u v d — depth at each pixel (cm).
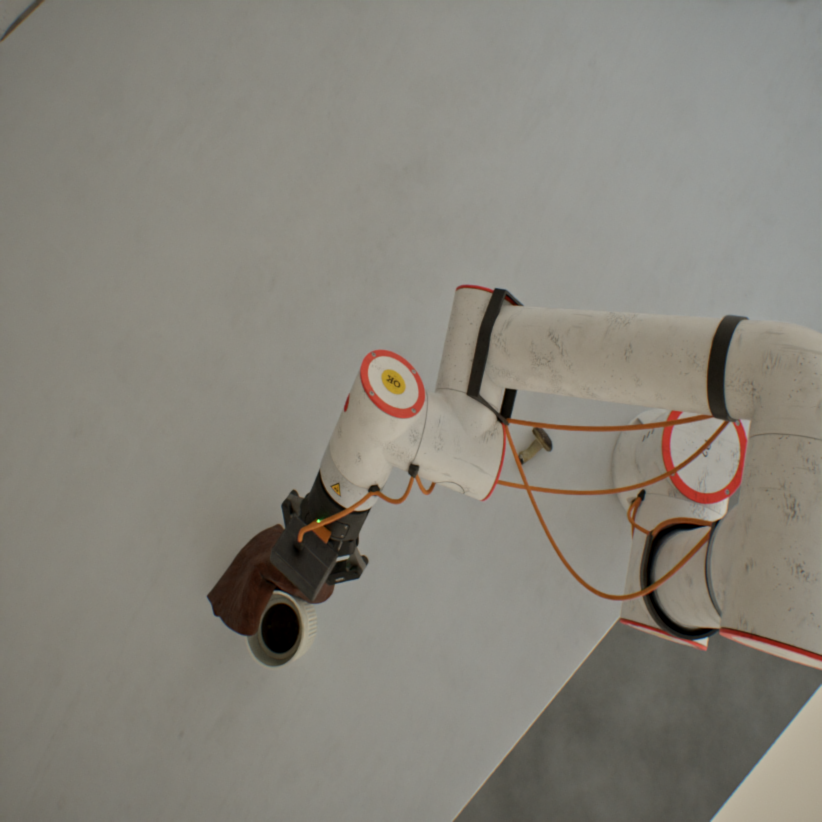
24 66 143.7
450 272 139.3
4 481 133.3
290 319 137.8
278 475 134.0
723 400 81.0
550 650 130.5
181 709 128.5
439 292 138.8
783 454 73.3
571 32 145.9
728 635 75.9
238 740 127.9
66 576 131.2
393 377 96.5
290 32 145.3
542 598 131.6
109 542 132.1
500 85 144.3
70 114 142.5
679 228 140.9
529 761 198.2
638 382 86.5
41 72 143.6
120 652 129.6
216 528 132.6
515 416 135.9
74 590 130.9
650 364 85.3
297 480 133.9
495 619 131.1
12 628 130.0
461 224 140.5
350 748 128.0
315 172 141.6
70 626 130.1
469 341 99.7
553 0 146.8
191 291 138.2
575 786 197.5
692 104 144.2
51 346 136.6
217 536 132.4
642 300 139.0
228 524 132.7
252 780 127.1
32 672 129.0
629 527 133.5
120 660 129.5
